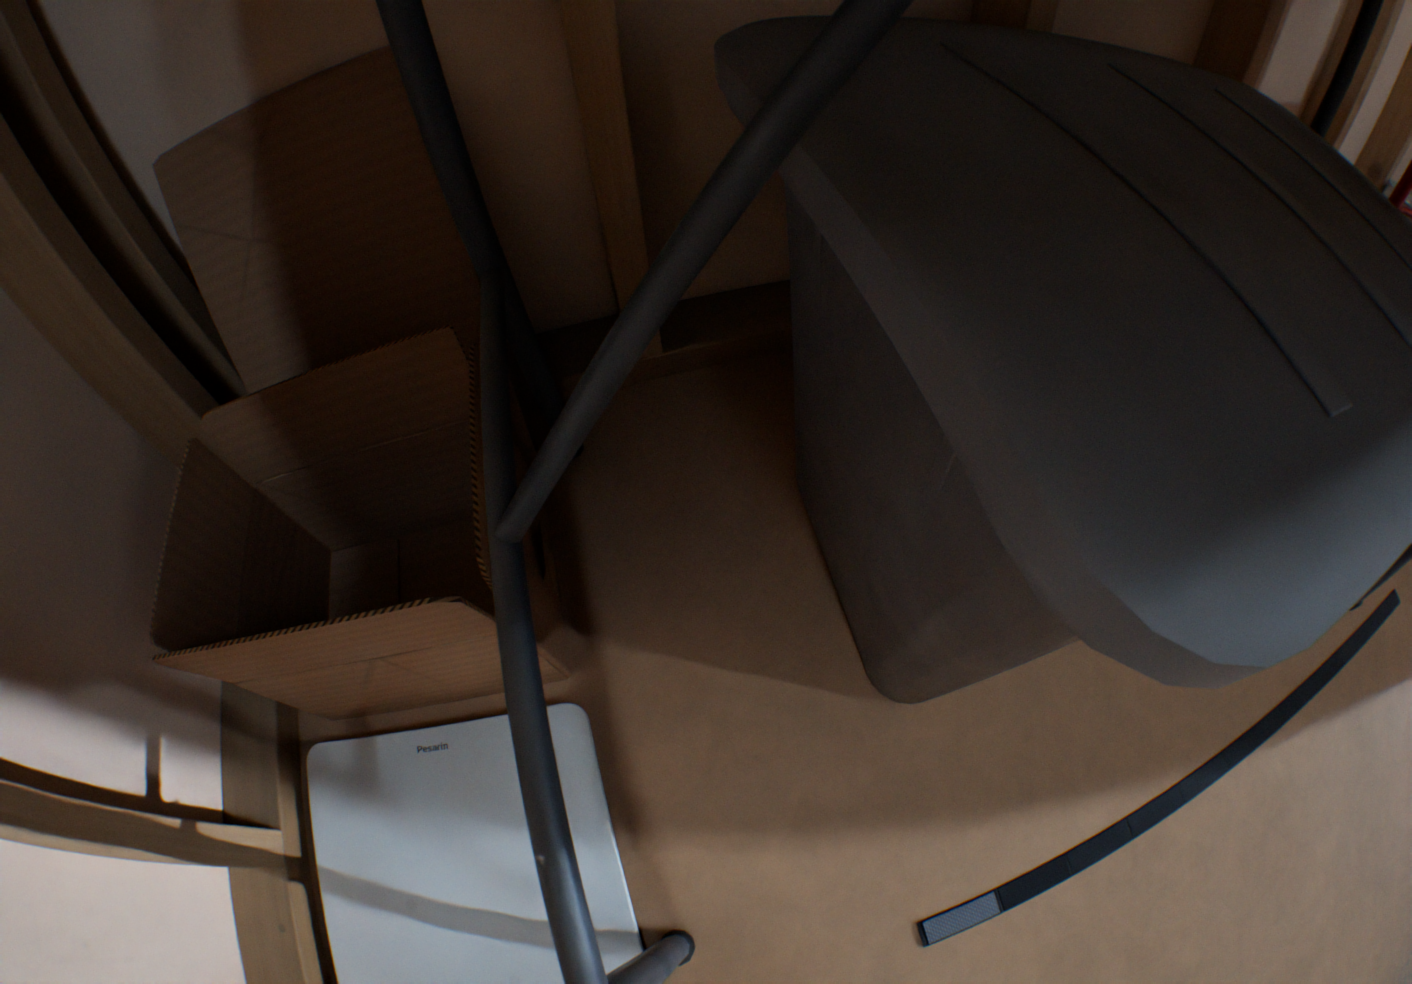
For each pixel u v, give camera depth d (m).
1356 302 0.162
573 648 0.537
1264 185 0.213
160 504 0.445
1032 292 0.150
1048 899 0.385
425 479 0.534
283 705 0.479
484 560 0.321
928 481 0.262
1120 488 0.116
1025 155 0.201
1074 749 0.453
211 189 0.366
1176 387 0.135
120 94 0.271
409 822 0.430
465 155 0.305
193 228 0.380
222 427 0.400
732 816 0.453
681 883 0.424
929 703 0.492
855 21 0.111
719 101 0.498
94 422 0.359
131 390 0.381
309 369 0.500
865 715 0.491
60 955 0.148
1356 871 0.300
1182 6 0.407
